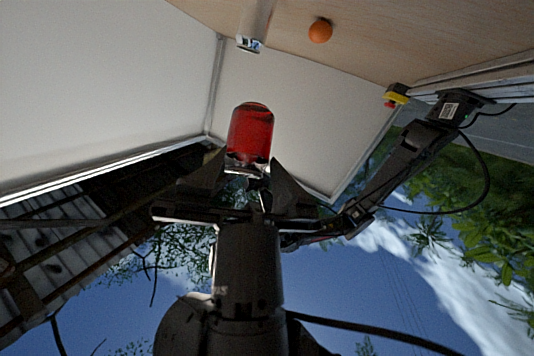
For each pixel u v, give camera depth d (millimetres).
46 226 664
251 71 770
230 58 785
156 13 452
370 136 662
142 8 414
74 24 317
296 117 772
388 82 494
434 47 222
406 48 260
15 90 286
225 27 574
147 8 425
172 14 495
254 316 78
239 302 82
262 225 114
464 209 211
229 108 908
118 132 533
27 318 581
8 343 549
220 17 473
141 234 1125
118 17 379
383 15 205
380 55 333
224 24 538
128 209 1129
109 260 931
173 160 1906
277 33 457
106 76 423
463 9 143
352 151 720
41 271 751
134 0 389
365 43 309
